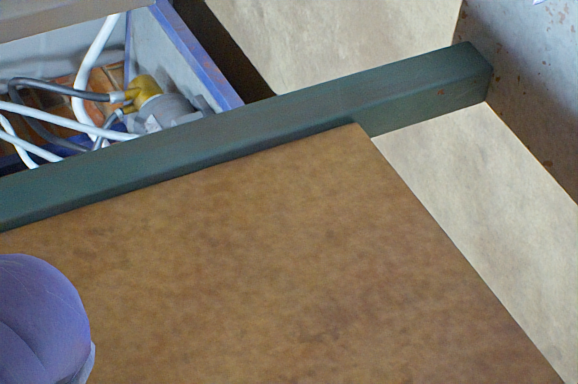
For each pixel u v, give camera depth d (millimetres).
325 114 747
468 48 803
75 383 124
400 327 655
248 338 640
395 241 696
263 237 687
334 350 641
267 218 697
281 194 710
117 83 3739
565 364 2256
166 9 3042
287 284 667
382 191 720
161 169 703
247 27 3014
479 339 655
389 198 717
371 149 743
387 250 690
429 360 643
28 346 115
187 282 661
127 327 637
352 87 766
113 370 618
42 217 679
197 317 646
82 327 121
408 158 2536
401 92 767
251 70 3063
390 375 634
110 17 3140
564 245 2160
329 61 2708
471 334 657
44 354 116
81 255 665
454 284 679
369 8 2501
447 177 2429
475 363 645
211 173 716
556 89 747
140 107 2976
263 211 700
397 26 2429
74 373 122
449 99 792
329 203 710
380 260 685
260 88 3047
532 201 2206
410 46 2410
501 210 2299
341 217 703
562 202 2130
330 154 736
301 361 634
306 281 670
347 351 641
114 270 661
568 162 757
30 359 114
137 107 2990
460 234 2446
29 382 114
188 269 667
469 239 2423
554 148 765
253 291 661
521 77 774
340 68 2674
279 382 624
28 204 674
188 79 2992
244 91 3133
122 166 701
